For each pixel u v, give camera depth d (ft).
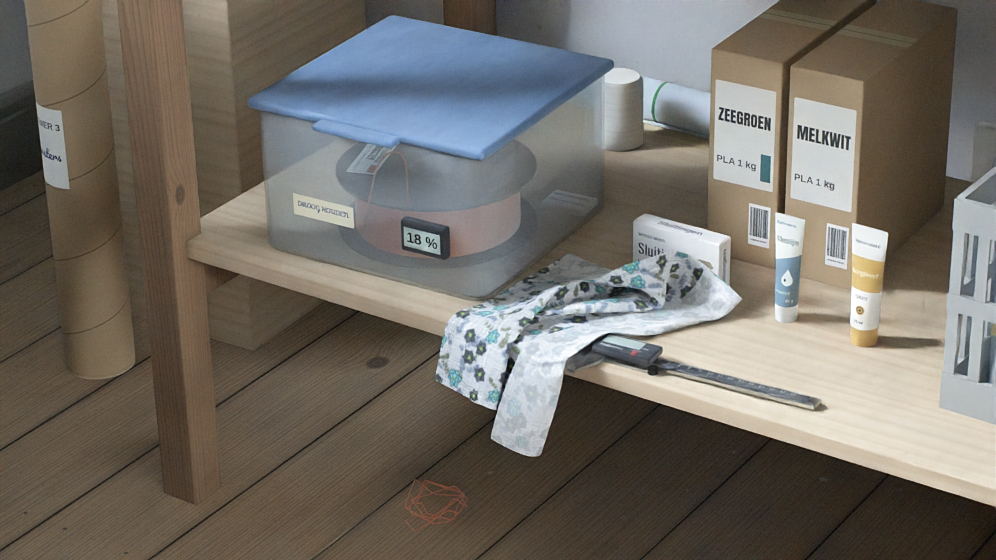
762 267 7.711
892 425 6.830
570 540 8.120
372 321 9.521
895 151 7.583
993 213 6.557
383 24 8.192
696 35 8.893
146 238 7.948
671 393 7.035
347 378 9.122
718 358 7.191
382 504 8.339
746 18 8.742
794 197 7.534
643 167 8.401
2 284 9.861
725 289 7.411
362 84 7.729
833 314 7.423
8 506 8.369
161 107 7.672
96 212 8.849
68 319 9.067
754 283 7.614
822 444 6.798
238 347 9.353
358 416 8.871
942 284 7.585
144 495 8.417
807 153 7.443
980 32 8.234
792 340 7.281
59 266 8.980
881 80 7.345
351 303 7.627
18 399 9.026
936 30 7.636
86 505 8.366
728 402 6.961
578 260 7.700
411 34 8.105
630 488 8.401
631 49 9.083
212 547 8.120
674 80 9.029
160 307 8.044
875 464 6.722
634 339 7.205
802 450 8.604
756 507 8.279
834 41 7.517
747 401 6.964
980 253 6.635
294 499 8.377
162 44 7.600
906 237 7.845
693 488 8.394
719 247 7.394
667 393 7.044
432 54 7.944
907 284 7.590
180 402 8.178
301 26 9.099
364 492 8.409
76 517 8.299
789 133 7.450
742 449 8.617
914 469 6.653
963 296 6.725
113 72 9.116
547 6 9.224
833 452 6.788
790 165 7.495
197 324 8.107
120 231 8.984
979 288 6.681
